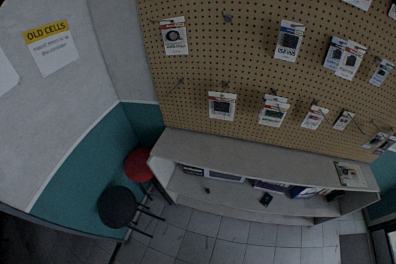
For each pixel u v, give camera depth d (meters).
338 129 0.437
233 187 0.910
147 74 0.603
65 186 0.470
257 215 1.044
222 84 0.519
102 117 0.690
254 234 1.002
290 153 0.632
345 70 0.229
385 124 0.289
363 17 0.139
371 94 0.268
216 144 0.712
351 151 0.481
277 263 0.760
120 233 0.907
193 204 1.177
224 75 0.488
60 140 0.442
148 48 0.478
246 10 0.293
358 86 0.284
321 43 0.269
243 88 0.502
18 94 0.222
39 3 0.162
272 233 0.976
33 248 0.624
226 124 0.665
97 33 0.468
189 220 1.159
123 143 0.915
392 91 0.202
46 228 0.866
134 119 0.900
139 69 0.592
